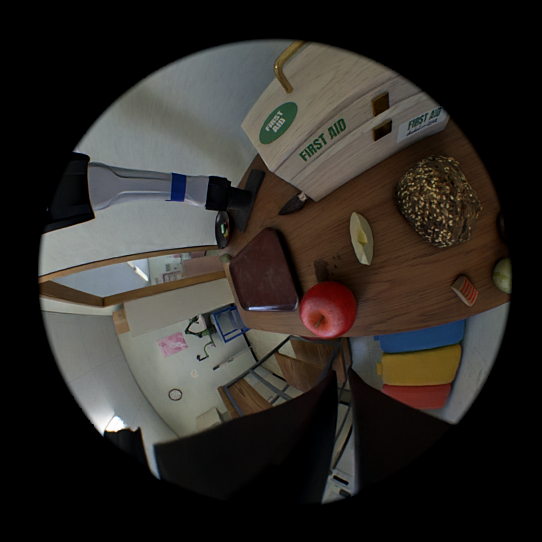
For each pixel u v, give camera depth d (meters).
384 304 0.126
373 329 0.140
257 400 0.382
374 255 0.128
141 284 2.340
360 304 0.154
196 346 1.672
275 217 0.244
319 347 0.736
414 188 0.054
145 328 0.795
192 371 1.418
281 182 0.208
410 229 0.085
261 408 0.331
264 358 0.727
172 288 1.141
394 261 0.109
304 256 0.215
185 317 1.175
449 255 0.052
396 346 0.261
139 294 0.832
